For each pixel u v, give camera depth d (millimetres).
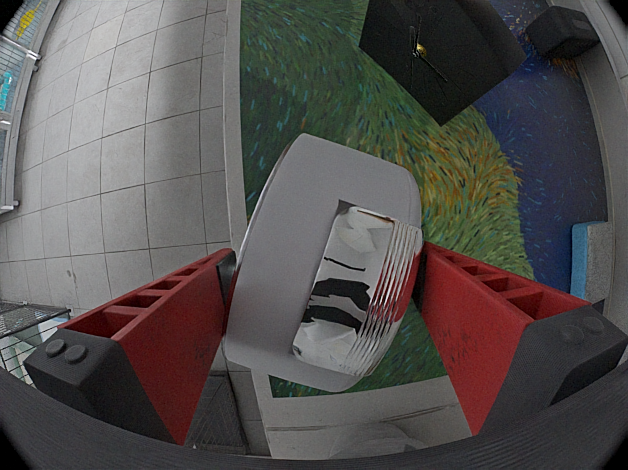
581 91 275
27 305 1204
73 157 1173
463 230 284
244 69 278
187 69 1158
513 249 285
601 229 241
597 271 243
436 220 284
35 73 1144
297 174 81
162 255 1191
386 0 178
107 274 1196
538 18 225
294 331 75
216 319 78
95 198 1182
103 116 1165
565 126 278
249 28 276
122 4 1132
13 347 1139
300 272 73
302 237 74
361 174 86
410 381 291
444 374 291
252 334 77
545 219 284
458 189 283
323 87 279
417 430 295
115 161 1175
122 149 1173
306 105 280
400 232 76
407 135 281
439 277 71
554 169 281
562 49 232
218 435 1216
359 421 294
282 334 76
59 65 1146
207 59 1156
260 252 73
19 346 1130
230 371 1211
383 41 234
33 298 1207
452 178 282
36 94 1152
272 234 74
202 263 83
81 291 1201
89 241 1190
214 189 1180
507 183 282
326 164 86
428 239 285
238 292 74
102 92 1159
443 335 67
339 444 270
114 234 1188
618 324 259
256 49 277
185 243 1189
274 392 292
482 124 280
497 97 278
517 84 277
